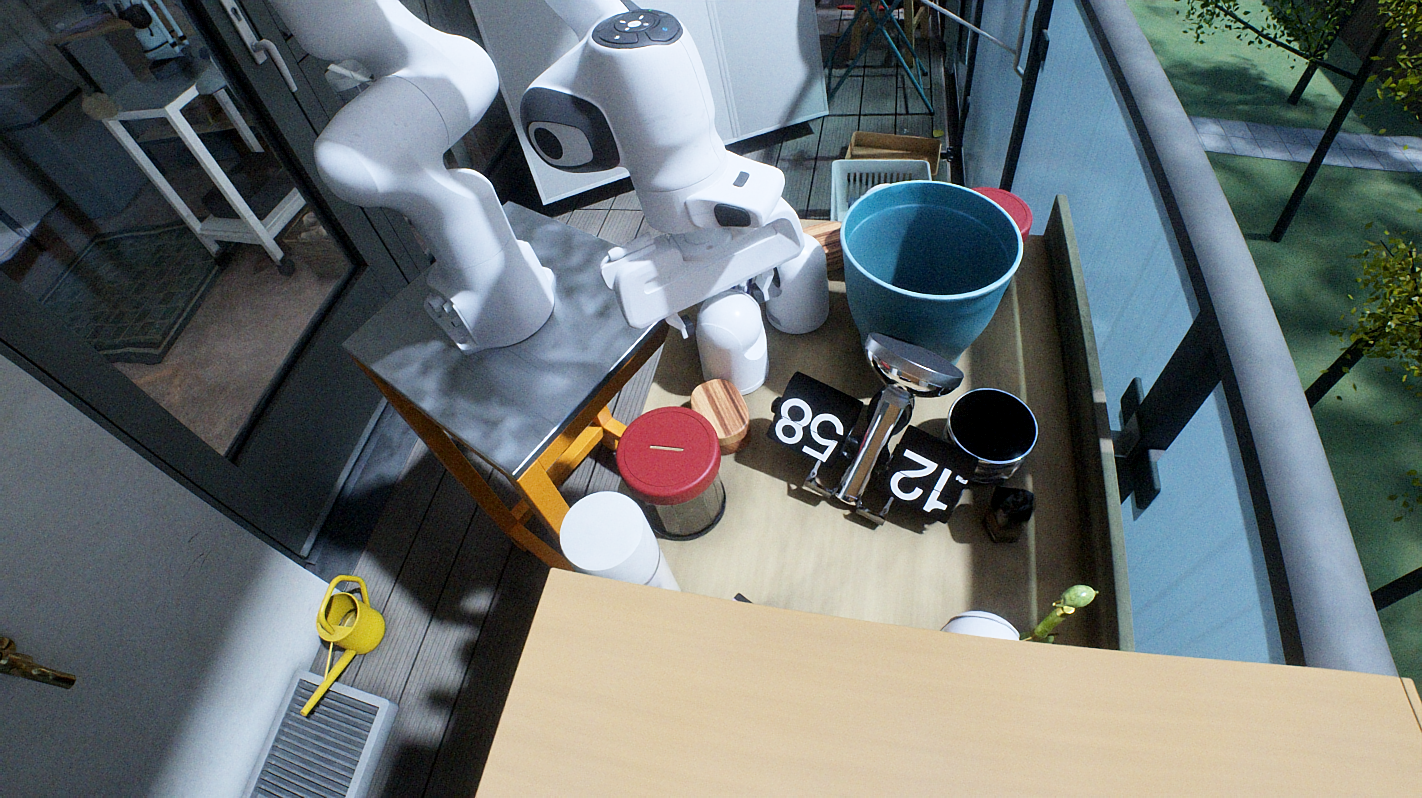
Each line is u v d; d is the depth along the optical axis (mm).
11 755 844
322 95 1562
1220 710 200
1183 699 205
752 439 719
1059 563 589
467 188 757
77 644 936
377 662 1491
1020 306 777
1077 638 546
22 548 851
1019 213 716
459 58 688
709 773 217
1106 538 534
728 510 672
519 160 2556
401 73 659
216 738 1219
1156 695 207
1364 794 176
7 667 786
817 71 2328
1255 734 193
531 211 1113
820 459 638
